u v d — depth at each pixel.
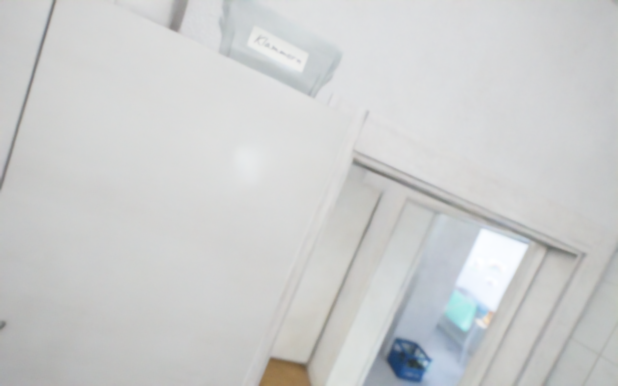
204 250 0.399
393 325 3.385
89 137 0.344
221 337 0.430
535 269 1.018
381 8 0.643
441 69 0.701
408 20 0.661
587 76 0.798
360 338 2.284
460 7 0.682
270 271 0.426
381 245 2.236
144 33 0.336
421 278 3.254
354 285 2.428
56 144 0.338
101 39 0.328
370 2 0.636
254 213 0.404
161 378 0.422
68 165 0.345
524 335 0.986
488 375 1.050
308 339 2.624
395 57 0.671
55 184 0.346
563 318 0.947
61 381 0.392
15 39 0.311
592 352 0.902
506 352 1.020
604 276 0.942
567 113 0.807
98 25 0.325
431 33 0.679
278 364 2.583
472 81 0.725
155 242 0.383
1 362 0.371
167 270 0.394
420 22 0.668
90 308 0.382
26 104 0.325
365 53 0.655
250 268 0.419
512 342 1.014
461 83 0.720
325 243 2.477
